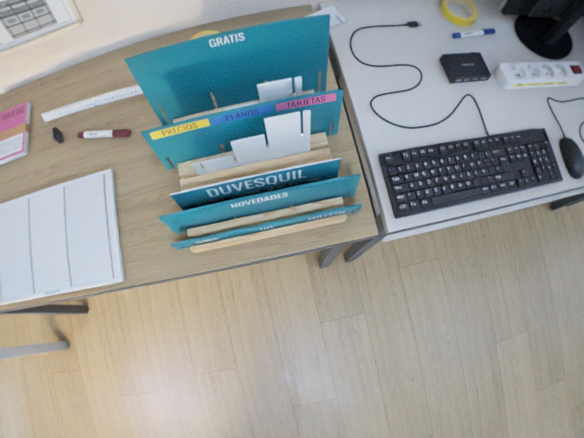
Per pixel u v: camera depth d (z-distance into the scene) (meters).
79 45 0.789
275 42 0.633
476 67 0.812
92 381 1.533
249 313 1.606
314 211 0.733
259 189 0.717
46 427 1.476
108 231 0.753
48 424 1.479
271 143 0.701
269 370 1.559
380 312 1.609
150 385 1.538
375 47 0.848
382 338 1.587
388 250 1.661
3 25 0.545
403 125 0.807
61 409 1.498
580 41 0.879
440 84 0.830
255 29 0.592
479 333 1.587
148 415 1.509
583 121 0.822
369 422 1.513
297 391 1.542
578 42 0.877
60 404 1.503
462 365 1.559
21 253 0.736
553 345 1.567
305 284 1.631
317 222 0.729
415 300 1.618
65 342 1.533
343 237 0.759
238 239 0.722
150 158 0.791
